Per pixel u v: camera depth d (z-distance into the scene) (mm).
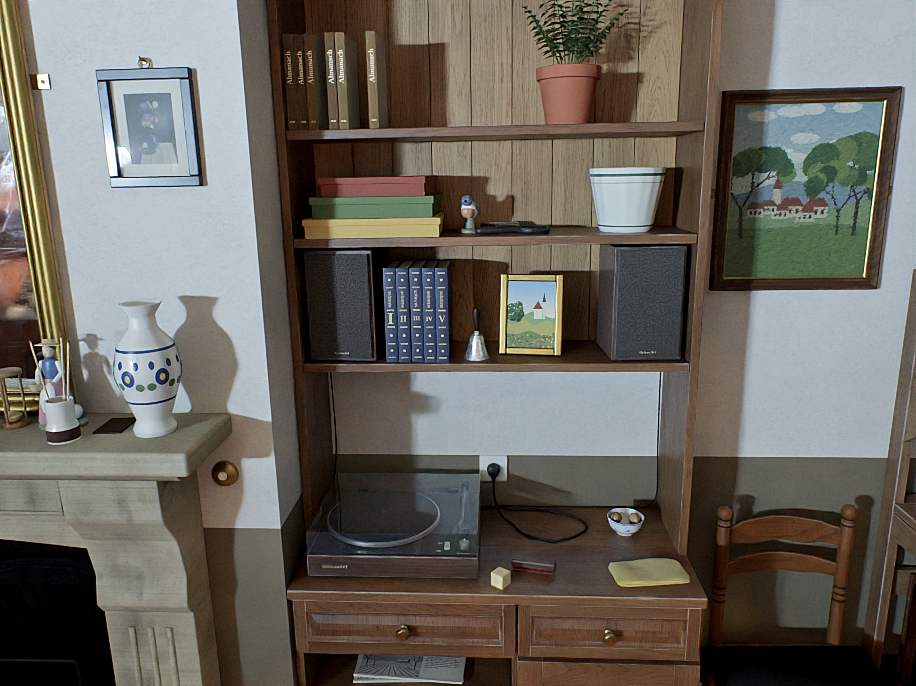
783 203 1842
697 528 2083
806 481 2027
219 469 1621
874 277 1858
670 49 1765
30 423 1551
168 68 1413
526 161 1851
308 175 1830
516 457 2065
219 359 1573
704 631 2162
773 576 2104
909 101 1773
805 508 2047
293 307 1725
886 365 1934
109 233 1520
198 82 1434
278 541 1672
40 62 1444
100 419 1568
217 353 1570
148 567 1576
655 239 1637
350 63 1659
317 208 1691
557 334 1778
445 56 1802
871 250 1848
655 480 2055
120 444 1420
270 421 1601
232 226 1500
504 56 1793
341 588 1699
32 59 1444
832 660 1924
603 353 1807
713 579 1975
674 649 1678
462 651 1715
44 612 2238
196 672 1655
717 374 1969
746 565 1992
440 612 1693
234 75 1427
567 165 1847
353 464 2103
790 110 1787
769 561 2001
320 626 1724
